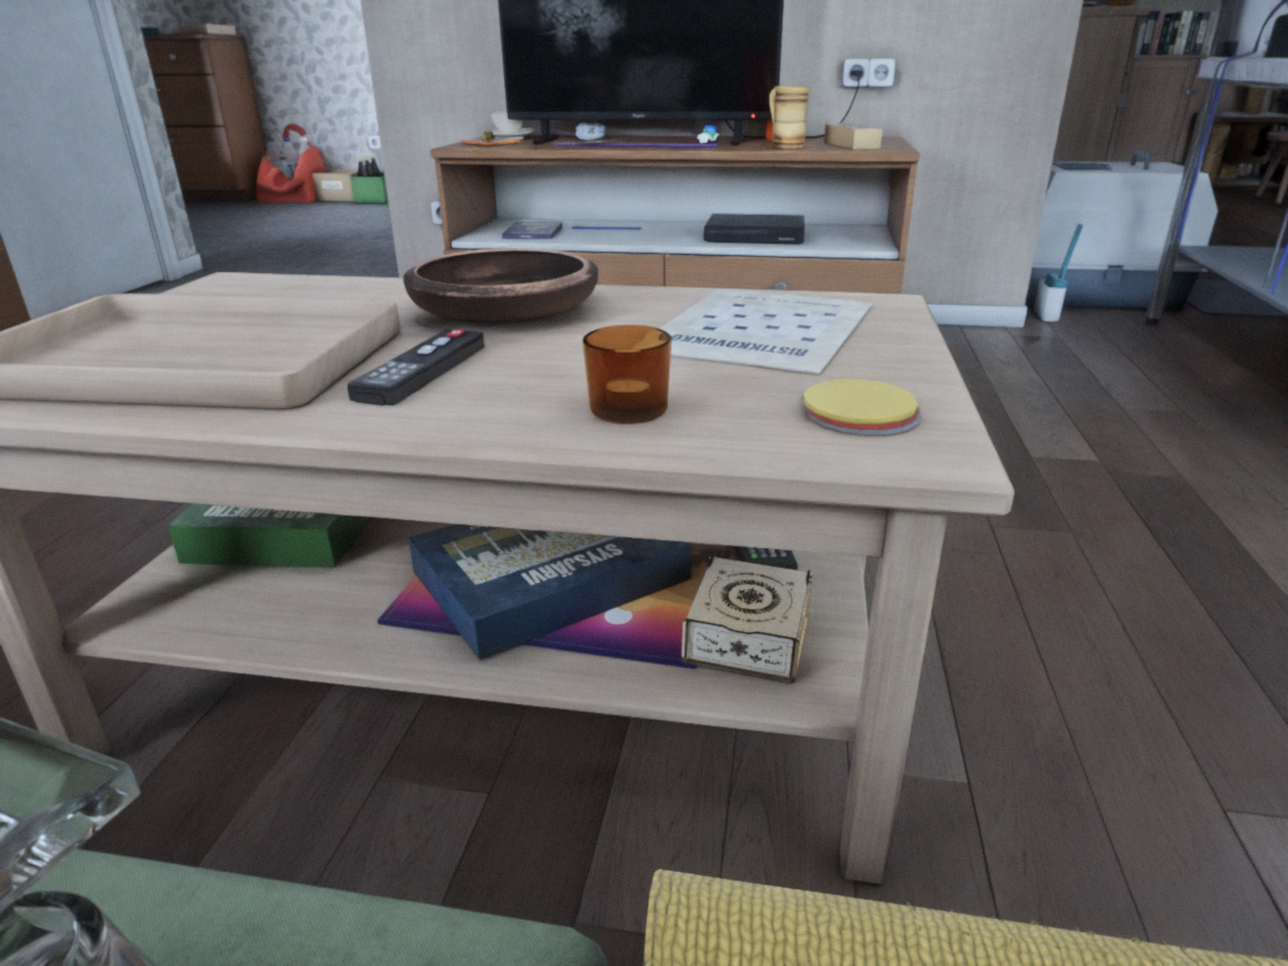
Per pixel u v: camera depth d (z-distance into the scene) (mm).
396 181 2620
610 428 702
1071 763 965
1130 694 1068
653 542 986
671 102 2192
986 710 1044
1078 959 275
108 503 1556
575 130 2464
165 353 874
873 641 703
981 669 1113
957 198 2373
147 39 4458
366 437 690
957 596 1263
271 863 855
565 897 818
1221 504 1510
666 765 969
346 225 4132
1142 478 1605
